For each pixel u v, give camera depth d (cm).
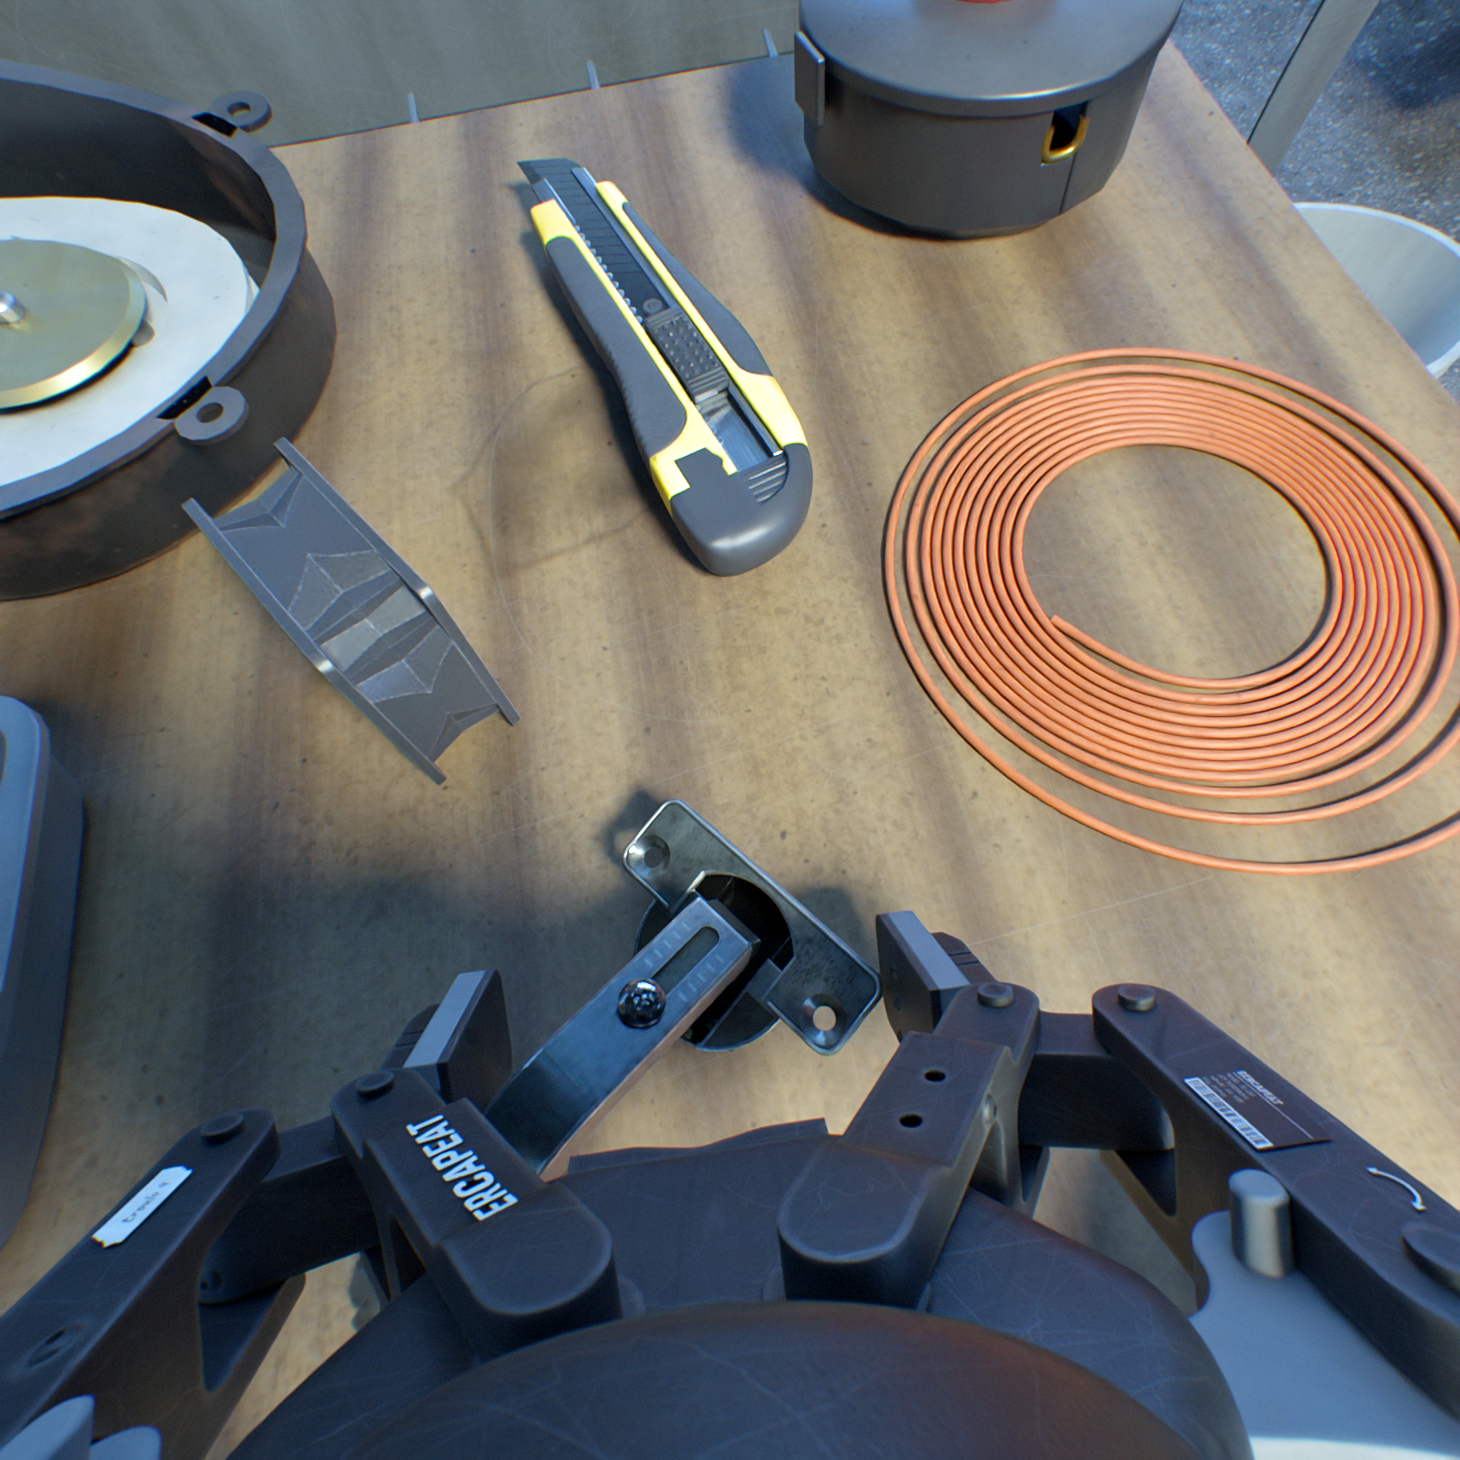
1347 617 21.2
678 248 29.2
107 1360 8.4
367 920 19.6
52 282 25.4
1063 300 27.0
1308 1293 8.0
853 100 25.4
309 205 31.7
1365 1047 17.2
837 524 23.7
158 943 19.7
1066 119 30.7
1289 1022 17.5
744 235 29.3
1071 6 23.9
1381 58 168.5
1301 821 19.2
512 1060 18.1
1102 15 23.9
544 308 28.3
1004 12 24.0
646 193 30.7
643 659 22.2
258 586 16.5
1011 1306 7.4
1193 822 19.4
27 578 22.7
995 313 26.9
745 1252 8.4
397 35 38.4
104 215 27.8
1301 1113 9.2
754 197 30.2
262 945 19.5
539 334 27.8
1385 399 24.5
